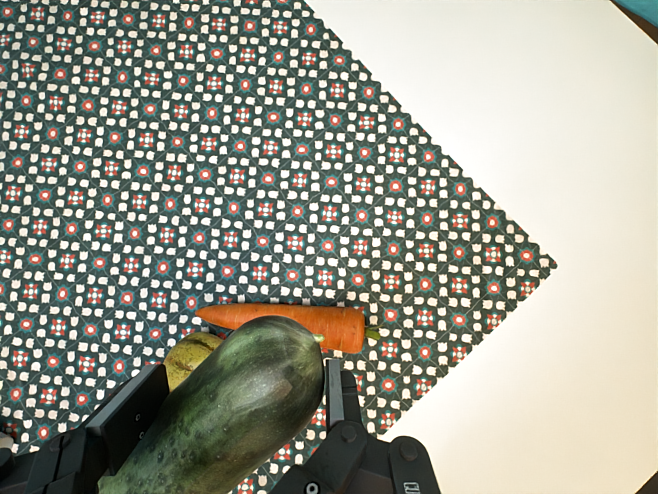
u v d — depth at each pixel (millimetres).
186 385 125
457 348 409
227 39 456
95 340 417
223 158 438
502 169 432
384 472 83
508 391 404
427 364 408
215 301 419
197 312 388
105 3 464
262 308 380
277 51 453
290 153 438
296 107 444
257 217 430
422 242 423
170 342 415
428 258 421
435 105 442
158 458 113
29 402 409
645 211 424
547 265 418
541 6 455
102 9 463
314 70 449
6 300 423
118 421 104
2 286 425
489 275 418
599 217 424
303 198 431
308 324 362
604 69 444
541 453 396
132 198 435
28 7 465
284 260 422
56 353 416
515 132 437
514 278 417
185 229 429
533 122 438
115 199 435
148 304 420
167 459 112
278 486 71
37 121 448
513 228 423
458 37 452
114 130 445
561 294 415
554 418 400
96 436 98
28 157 443
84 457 87
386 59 450
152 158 440
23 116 449
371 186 432
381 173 433
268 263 422
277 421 105
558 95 441
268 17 458
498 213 425
